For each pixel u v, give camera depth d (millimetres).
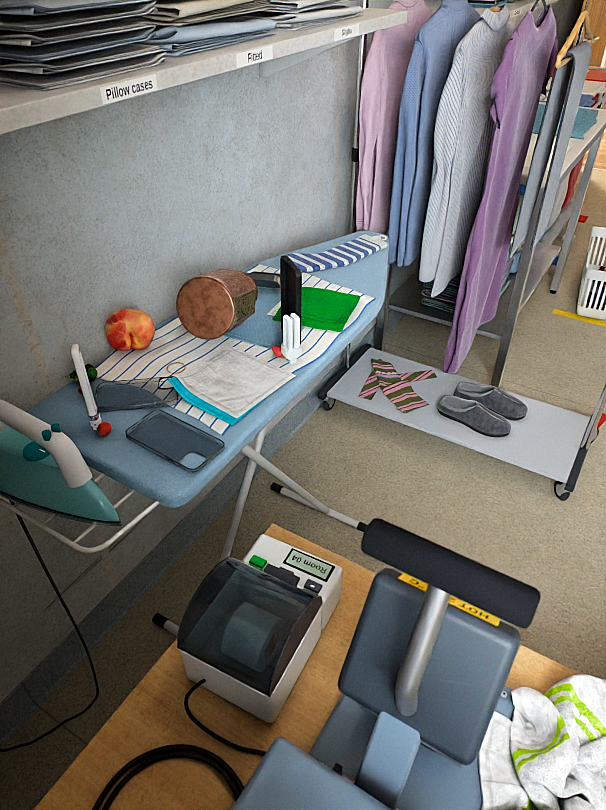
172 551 1872
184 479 931
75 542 863
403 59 1713
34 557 1367
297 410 2329
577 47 1477
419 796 624
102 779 676
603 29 4017
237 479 2088
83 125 1108
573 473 1987
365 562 1865
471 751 495
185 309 1161
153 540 1765
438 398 2307
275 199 1728
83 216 1175
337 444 2288
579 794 638
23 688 1478
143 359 1186
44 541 1377
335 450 2262
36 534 1348
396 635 523
